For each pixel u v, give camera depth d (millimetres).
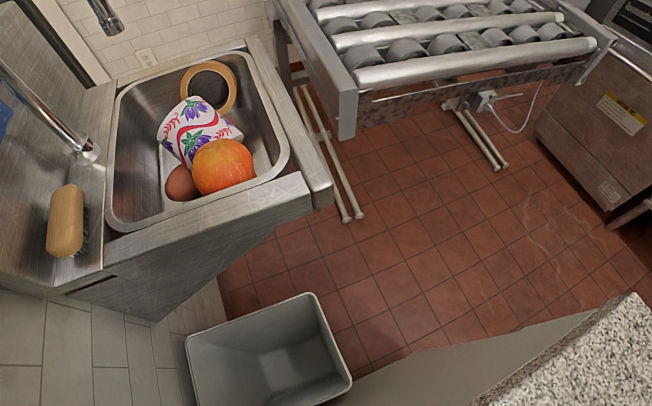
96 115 419
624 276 1089
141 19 1164
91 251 291
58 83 381
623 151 1027
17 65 302
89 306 347
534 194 1332
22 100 267
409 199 1325
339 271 1152
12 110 278
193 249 326
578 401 179
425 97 725
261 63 472
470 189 1351
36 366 238
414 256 1180
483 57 688
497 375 235
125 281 342
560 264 1134
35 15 1097
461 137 1531
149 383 404
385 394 419
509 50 706
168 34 1275
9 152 261
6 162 254
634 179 1017
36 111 283
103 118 414
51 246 258
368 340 1008
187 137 399
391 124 1579
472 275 1128
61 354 272
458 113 1559
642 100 900
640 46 848
